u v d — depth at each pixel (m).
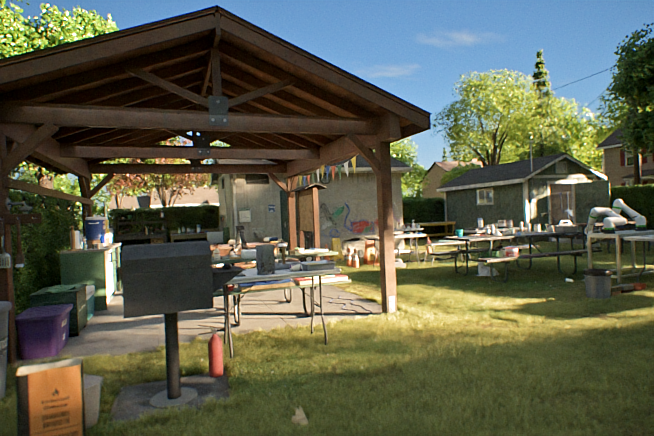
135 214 14.207
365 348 3.839
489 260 6.615
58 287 4.923
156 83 4.265
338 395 2.882
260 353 3.806
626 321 4.412
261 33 4.281
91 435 2.514
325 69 4.524
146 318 5.558
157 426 2.612
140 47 3.907
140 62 4.415
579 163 14.794
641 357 3.385
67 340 4.578
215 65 4.451
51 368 2.316
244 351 3.858
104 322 5.452
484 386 2.998
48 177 11.046
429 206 18.138
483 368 3.295
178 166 8.385
